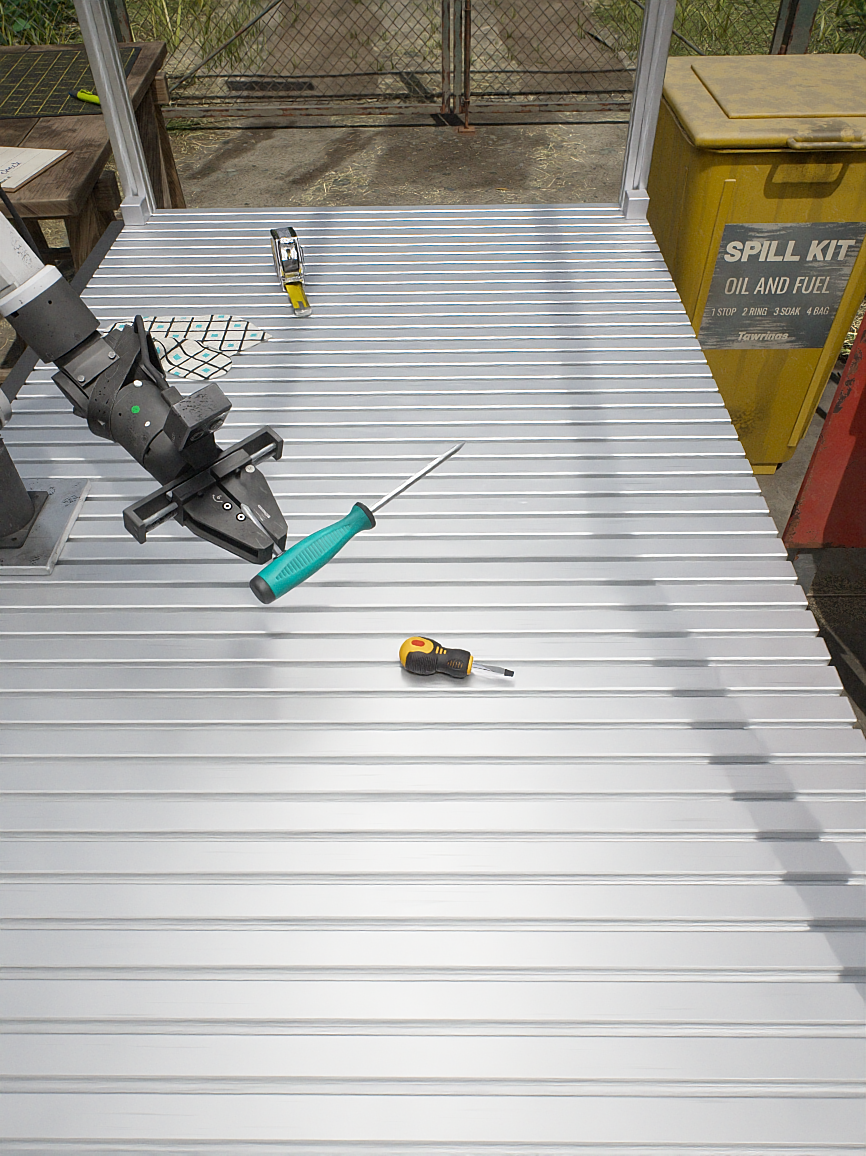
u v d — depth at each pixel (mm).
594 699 751
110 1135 523
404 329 1221
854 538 1168
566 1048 553
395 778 698
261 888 633
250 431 1049
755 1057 548
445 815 673
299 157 4082
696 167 1716
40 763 728
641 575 860
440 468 990
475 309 1260
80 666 799
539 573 864
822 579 2010
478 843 656
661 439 1029
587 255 1382
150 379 736
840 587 1990
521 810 675
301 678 773
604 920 615
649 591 844
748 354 2007
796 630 806
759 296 1896
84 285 1343
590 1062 547
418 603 837
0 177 1708
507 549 890
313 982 585
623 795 690
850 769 697
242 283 1332
